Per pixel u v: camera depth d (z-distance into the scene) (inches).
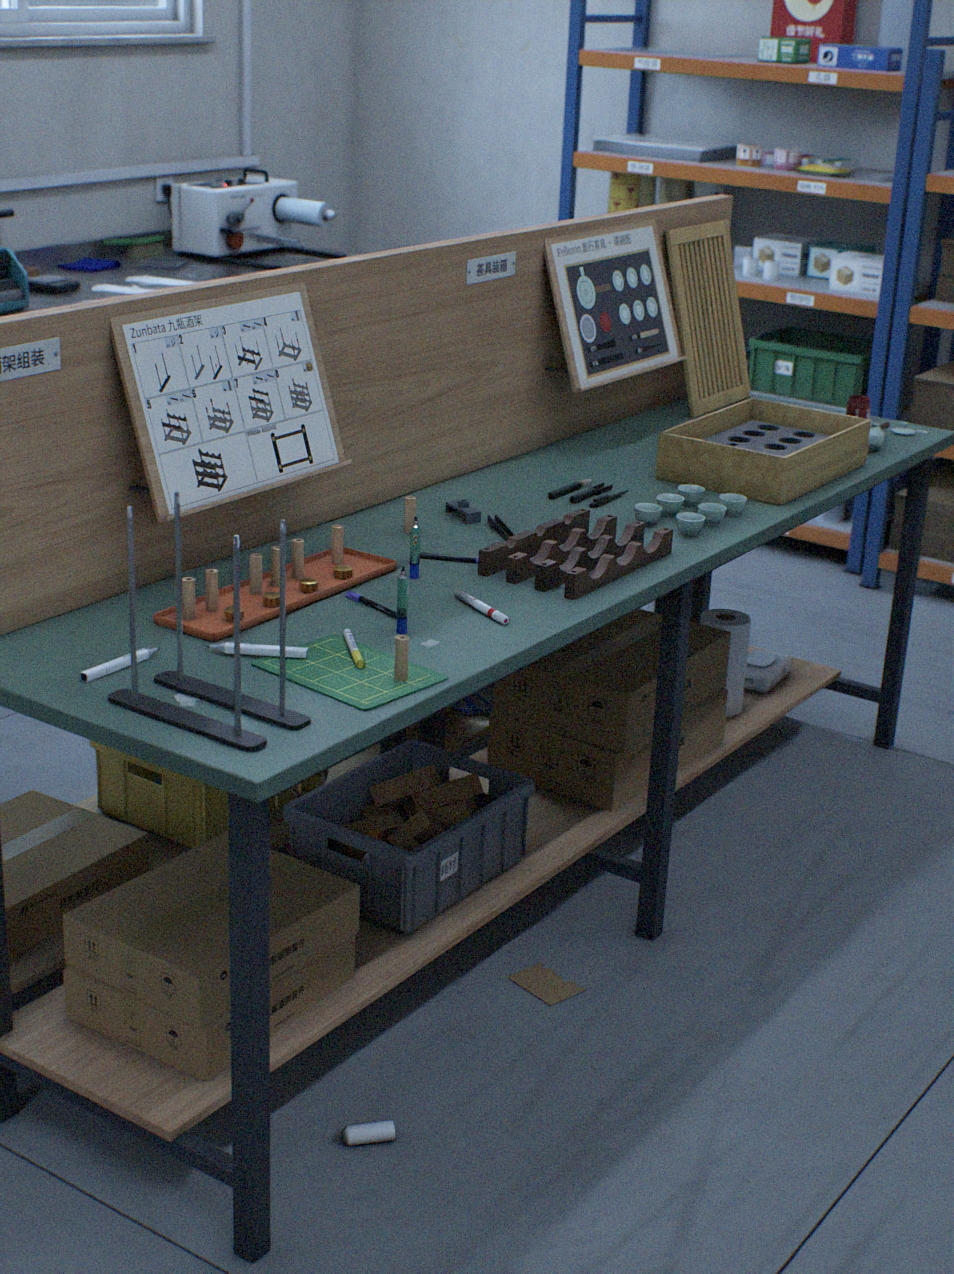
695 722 152.16
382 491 134.15
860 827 157.23
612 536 123.13
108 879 126.19
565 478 142.86
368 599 113.37
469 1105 116.91
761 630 202.87
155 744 92.51
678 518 129.25
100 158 229.80
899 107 221.64
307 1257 102.60
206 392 112.97
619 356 151.99
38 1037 111.12
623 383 160.56
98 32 226.87
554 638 110.09
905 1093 120.05
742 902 143.79
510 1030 125.31
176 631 107.74
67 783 158.96
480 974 132.05
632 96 240.65
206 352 113.19
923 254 225.07
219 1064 108.23
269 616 109.88
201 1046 106.86
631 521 132.65
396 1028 124.96
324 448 121.49
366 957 121.66
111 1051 110.07
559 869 135.44
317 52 259.08
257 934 94.49
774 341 240.19
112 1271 100.78
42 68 218.52
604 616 114.82
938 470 226.22
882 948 137.86
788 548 231.91
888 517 231.94
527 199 256.26
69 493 107.70
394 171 268.25
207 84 242.38
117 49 227.70
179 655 99.19
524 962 133.88
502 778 134.62
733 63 213.94
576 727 144.18
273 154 256.60
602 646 149.97
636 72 239.33
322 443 121.37
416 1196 108.09
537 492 138.80
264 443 116.87
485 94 255.46
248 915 93.68
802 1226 106.87
